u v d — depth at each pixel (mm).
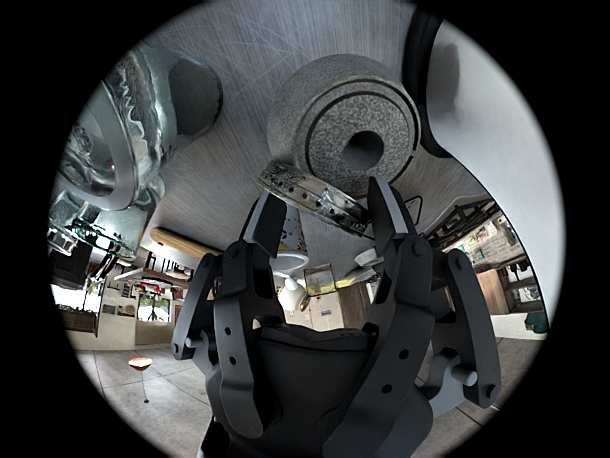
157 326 2146
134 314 1525
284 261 125
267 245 61
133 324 1354
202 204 100
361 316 2109
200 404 606
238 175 87
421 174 104
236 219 131
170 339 2387
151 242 122
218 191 94
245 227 62
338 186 72
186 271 1556
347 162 66
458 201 149
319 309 4358
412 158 53
